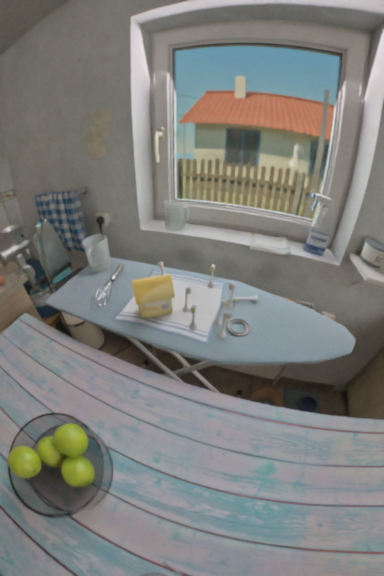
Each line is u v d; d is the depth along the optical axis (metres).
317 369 1.085
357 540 0.143
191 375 1.341
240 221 0.892
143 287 0.519
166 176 0.875
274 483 0.286
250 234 0.898
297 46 0.366
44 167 0.881
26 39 0.406
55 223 0.983
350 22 0.226
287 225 0.822
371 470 0.247
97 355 0.560
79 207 0.905
